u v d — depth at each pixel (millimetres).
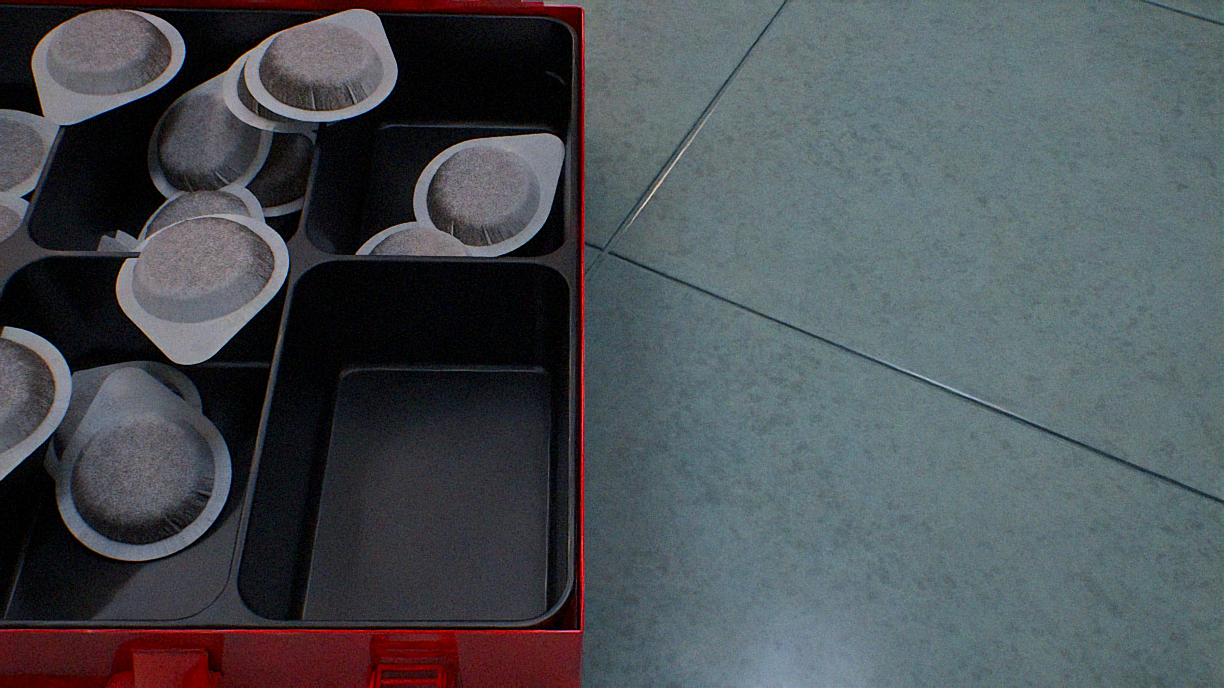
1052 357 449
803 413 427
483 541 385
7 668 322
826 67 557
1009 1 596
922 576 387
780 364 441
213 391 417
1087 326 459
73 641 308
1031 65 563
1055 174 515
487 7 466
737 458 414
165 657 313
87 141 434
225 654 316
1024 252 484
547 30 470
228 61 479
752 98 540
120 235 455
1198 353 453
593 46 560
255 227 393
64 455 382
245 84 427
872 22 581
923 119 535
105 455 376
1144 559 394
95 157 440
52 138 476
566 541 328
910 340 452
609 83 543
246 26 466
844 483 409
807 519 399
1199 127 538
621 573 384
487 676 332
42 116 497
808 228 488
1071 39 578
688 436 419
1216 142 532
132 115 474
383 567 378
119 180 460
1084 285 473
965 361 446
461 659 321
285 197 458
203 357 355
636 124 526
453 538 385
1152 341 456
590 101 534
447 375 425
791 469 412
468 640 311
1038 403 434
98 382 403
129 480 374
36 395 353
